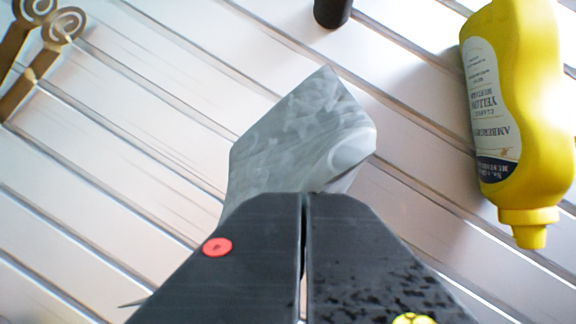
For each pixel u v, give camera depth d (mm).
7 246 366
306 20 358
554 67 258
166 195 360
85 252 362
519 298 339
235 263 73
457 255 343
